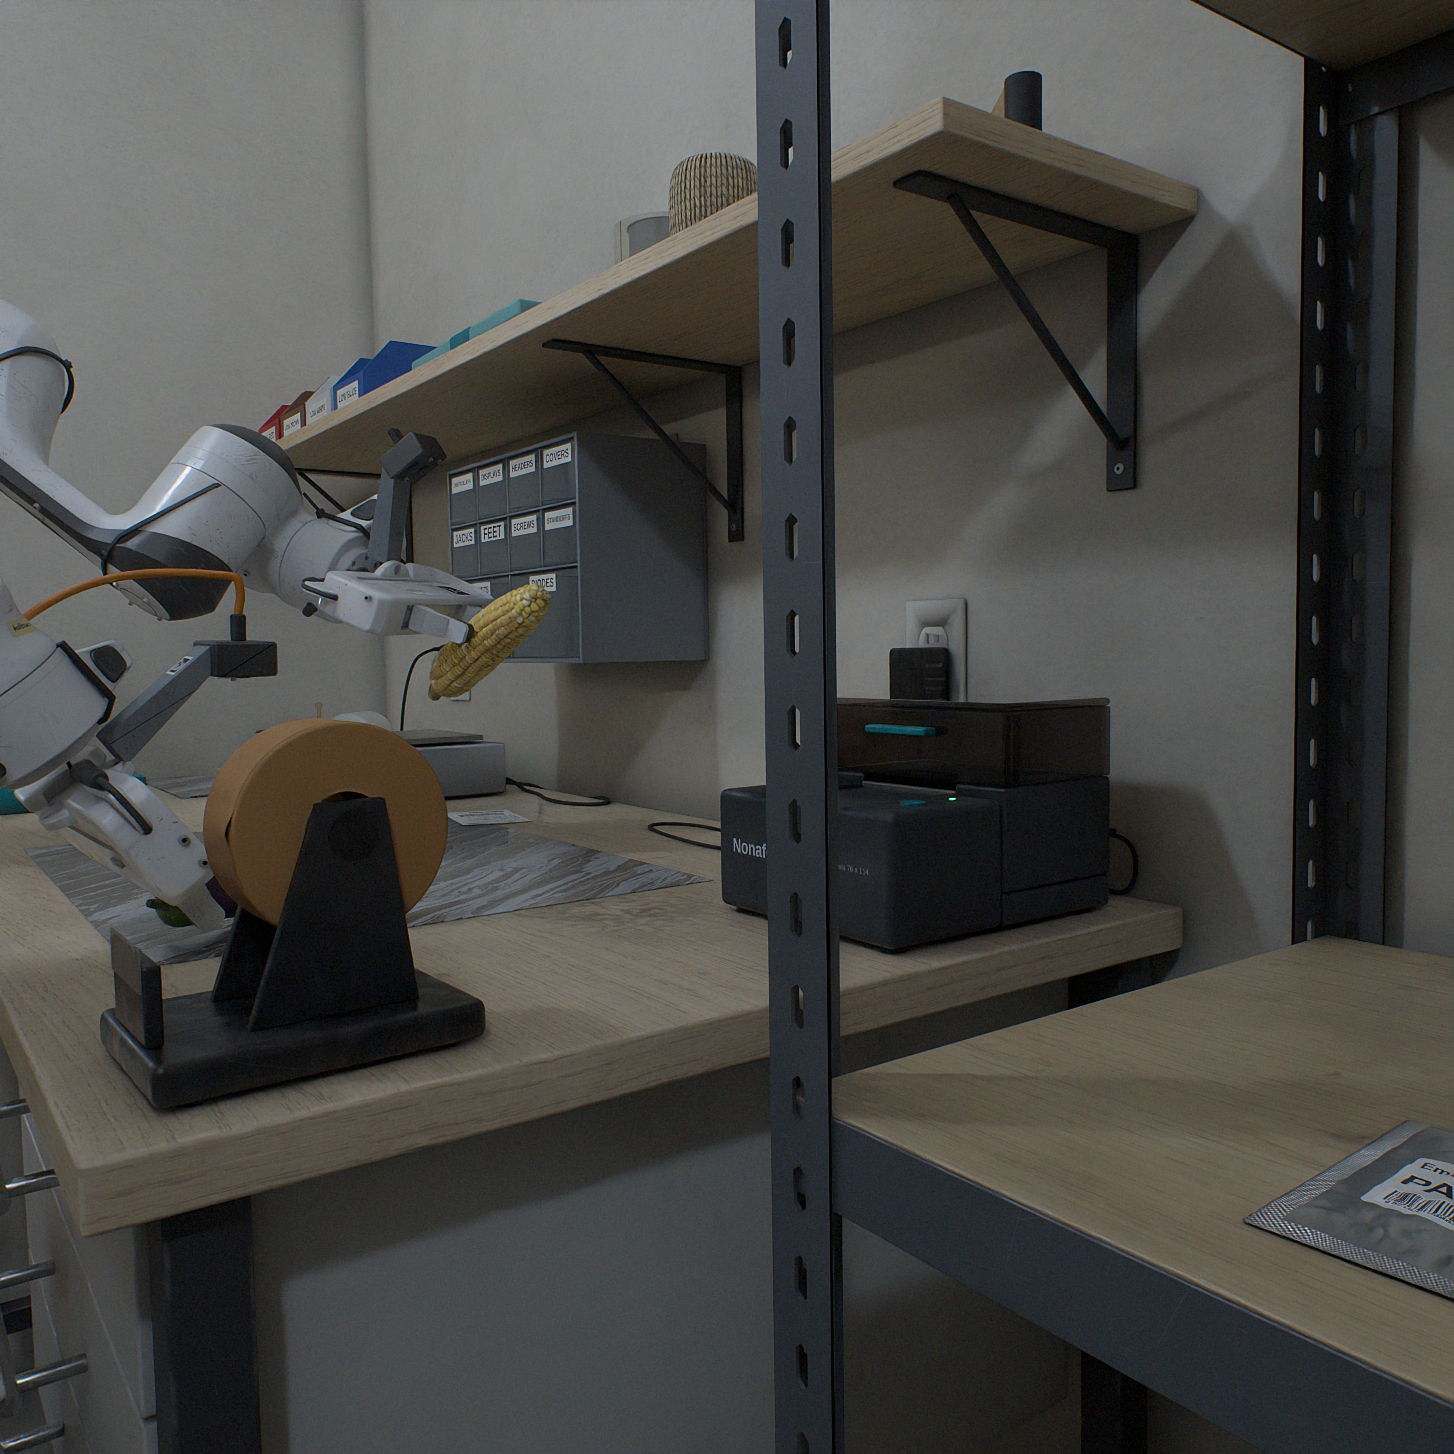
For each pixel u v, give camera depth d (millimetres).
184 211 1928
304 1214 553
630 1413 662
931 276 963
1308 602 748
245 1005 579
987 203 794
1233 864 838
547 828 1287
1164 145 853
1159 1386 368
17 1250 1854
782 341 485
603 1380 651
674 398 1366
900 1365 783
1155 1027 593
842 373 1137
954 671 1035
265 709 2034
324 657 2088
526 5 1601
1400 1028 585
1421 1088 507
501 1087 554
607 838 1212
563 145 1540
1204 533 843
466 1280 601
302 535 1098
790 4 470
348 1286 566
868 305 1043
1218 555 835
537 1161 622
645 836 1221
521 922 844
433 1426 594
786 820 499
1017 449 973
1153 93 858
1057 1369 877
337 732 564
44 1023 629
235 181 1970
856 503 1131
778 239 483
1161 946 846
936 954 739
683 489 1306
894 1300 777
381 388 1415
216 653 791
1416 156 719
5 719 695
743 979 690
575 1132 634
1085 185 776
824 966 484
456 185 1806
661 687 1419
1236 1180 424
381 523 1098
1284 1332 334
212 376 1963
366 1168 569
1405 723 740
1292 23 677
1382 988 652
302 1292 554
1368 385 737
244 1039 528
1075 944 791
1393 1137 453
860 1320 760
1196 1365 357
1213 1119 478
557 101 1547
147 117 1891
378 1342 576
